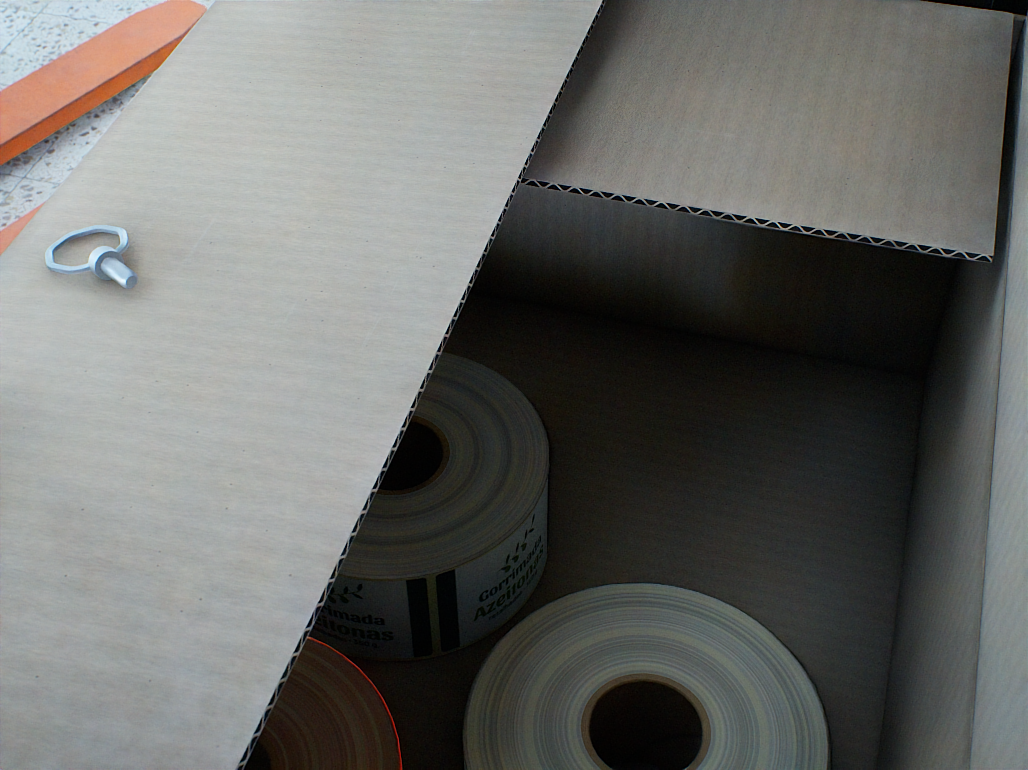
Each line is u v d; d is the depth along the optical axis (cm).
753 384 71.2
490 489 58.7
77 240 46.7
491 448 60.3
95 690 33.5
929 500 56.3
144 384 41.3
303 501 37.4
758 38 56.1
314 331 42.2
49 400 41.2
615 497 66.1
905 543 63.7
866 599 61.9
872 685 58.8
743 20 57.1
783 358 72.5
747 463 67.5
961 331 57.3
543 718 51.1
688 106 52.8
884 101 53.0
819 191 49.2
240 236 45.9
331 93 51.6
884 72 54.3
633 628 53.8
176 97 52.6
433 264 43.9
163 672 33.7
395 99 50.9
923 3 57.9
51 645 34.7
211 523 37.1
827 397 70.5
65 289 44.9
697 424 69.3
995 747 30.8
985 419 43.2
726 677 52.2
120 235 46.0
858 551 63.7
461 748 57.0
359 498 37.3
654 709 53.4
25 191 296.1
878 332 70.4
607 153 50.8
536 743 50.4
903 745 47.8
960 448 48.6
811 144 51.1
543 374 71.9
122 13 345.5
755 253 69.2
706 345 73.2
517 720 51.0
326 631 59.2
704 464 67.5
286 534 36.6
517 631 53.7
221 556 36.3
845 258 67.8
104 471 38.8
